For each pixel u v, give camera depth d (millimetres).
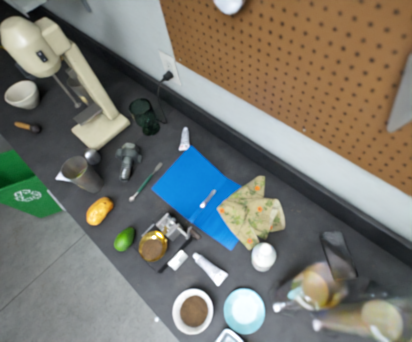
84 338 1564
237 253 839
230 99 834
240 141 948
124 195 977
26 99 1167
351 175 692
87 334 1573
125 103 1205
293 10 450
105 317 1608
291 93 595
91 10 1080
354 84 470
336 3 395
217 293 789
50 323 1620
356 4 377
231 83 727
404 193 608
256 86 662
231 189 946
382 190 651
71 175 924
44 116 1212
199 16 623
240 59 631
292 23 468
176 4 649
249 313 753
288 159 851
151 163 1034
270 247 672
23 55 727
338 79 485
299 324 732
